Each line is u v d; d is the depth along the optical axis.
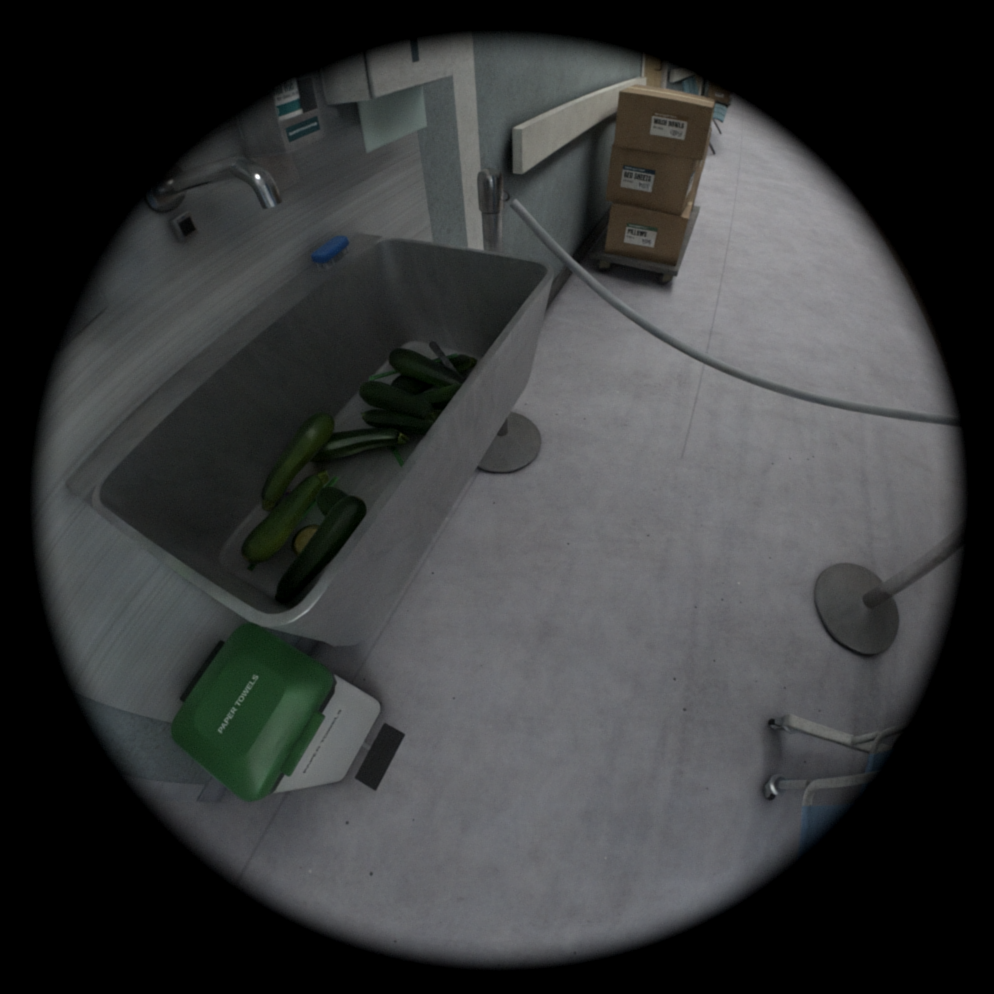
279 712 0.677
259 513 0.698
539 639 1.221
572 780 1.010
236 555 0.653
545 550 1.385
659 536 1.398
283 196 0.631
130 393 0.526
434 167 0.970
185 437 0.559
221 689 0.695
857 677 1.094
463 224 1.193
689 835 0.917
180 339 0.569
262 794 0.621
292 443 0.674
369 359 0.863
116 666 0.614
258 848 0.917
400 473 0.450
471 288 0.797
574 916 0.830
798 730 0.958
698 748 1.033
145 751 0.715
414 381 0.809
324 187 0.697
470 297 0.812
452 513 1.482
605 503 1.481
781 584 1.278
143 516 0.519
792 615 1.219
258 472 0.691
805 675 1.115
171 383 0.566
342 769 0.966
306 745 0.676
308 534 0.650
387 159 0.805
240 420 0.634
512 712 1.111
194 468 0.584
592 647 1.202
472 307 0.827
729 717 1.070
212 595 0.376
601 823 0.949
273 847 0.922
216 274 0.583
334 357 0.776
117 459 0.485
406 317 0.907
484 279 0.772
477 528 1.443
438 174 0.995
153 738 0.733
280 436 0.714
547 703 1.121
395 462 0.750
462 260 0.762
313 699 0.703
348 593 0.432
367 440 0.735
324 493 0.654
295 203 0.658
